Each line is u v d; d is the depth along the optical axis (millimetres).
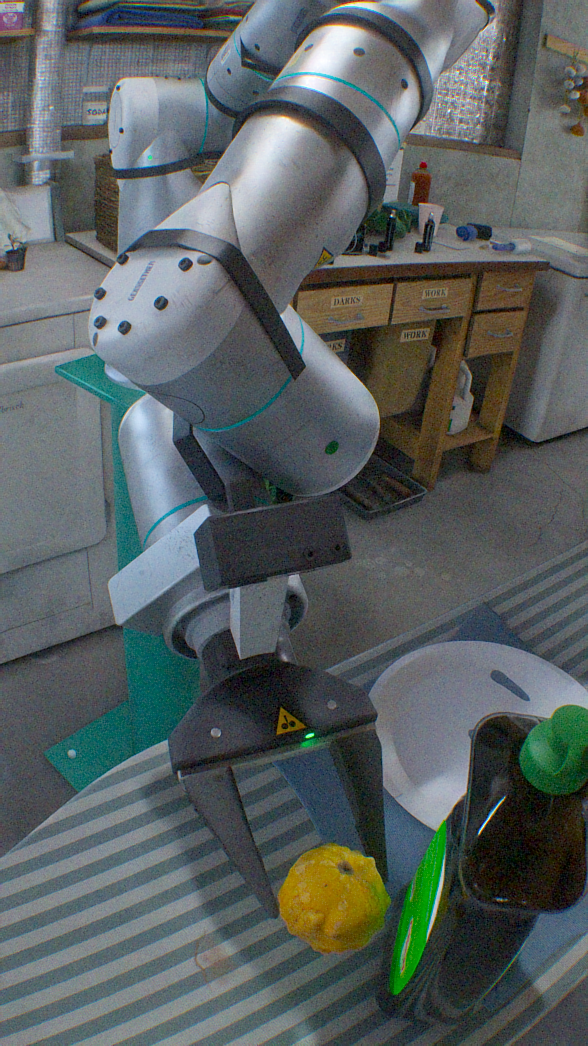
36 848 464
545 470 2852
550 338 2722
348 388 481
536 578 782
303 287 1841
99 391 948
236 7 1718
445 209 2781
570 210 3242
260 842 493
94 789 515
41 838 472
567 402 2943
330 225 413
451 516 2498
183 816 505
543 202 3096
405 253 2020
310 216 401
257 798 526
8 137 1700
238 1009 383
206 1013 378
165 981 394
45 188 1672
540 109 2745
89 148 1854
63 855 463
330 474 504
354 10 411
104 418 1527
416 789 540
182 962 407
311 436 467
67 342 1376
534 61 2570
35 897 431
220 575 329
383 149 428
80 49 1732
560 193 3130
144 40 1823
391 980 375
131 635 1251
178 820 502
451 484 2677
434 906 317
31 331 1315
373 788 414
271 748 426
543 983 401
